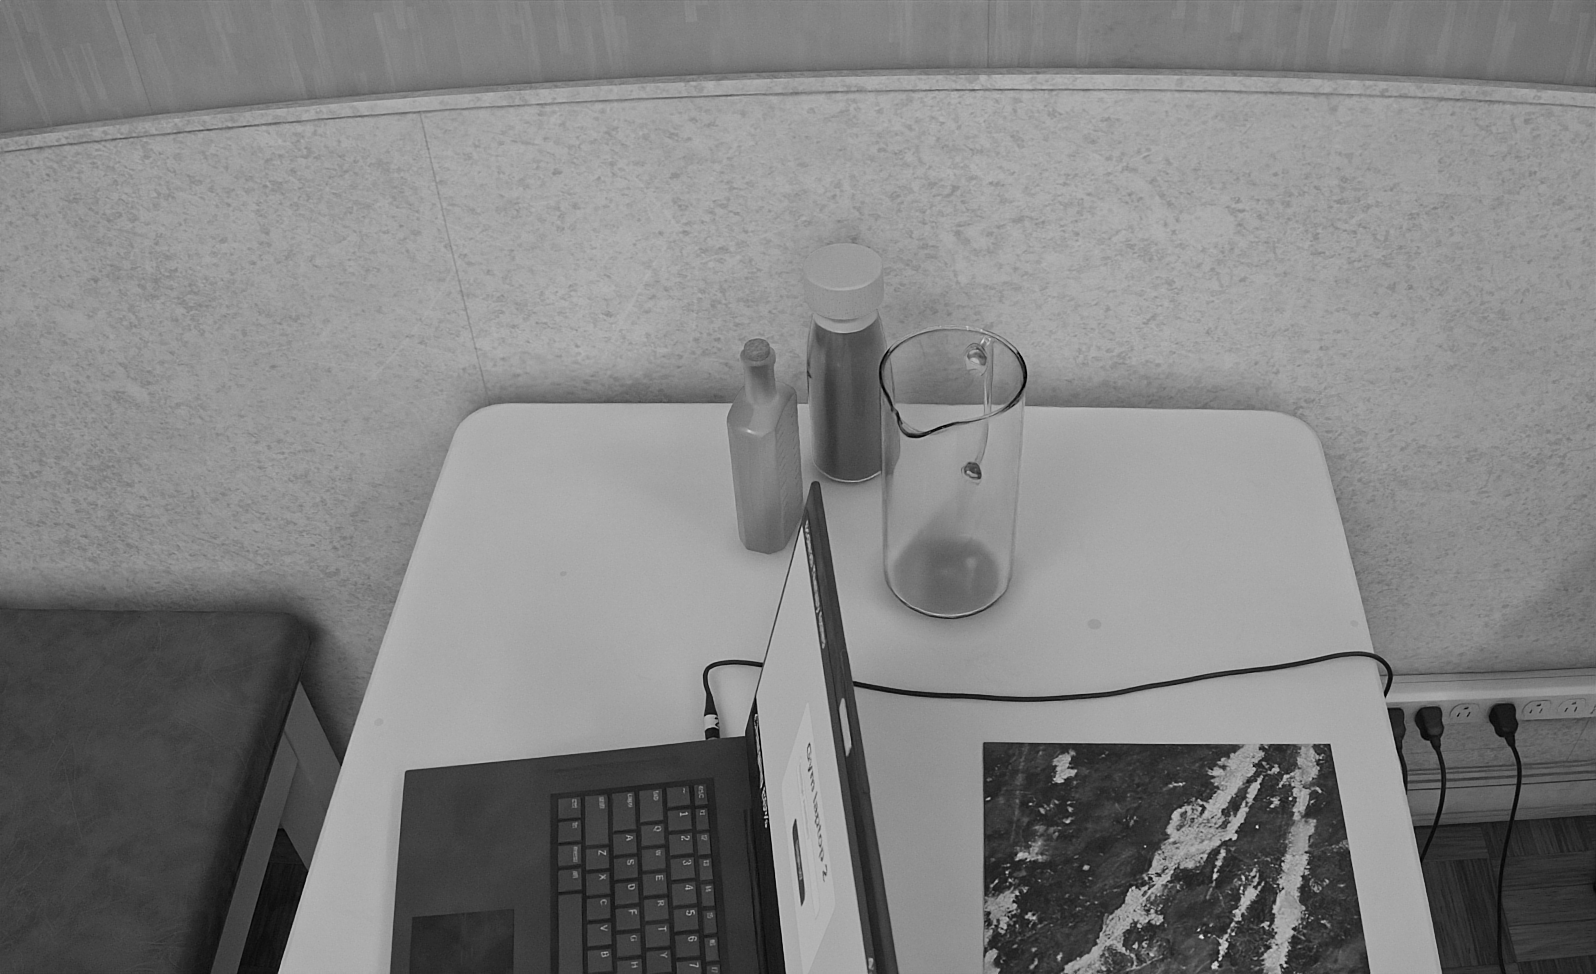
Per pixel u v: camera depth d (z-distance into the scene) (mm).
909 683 1058
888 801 986
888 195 1169
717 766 995
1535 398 1285
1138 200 1161
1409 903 900
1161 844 947
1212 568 1121
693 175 1162
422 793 988
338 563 1502
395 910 922
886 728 1030
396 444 1380
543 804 978
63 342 1299
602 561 1160
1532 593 1473
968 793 987
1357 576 1462
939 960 898
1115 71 1083
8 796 1341
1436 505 1387
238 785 1357
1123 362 1280
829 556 808
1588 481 1355
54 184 1173
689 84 1101
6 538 1497
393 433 1370
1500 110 1078
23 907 1248
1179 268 1206
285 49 1093
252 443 1385
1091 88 1089
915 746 1018
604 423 1279
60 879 1271
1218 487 1184
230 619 1504
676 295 1247
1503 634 1520
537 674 1081
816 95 1107
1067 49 1078
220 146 1148
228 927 1356
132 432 1379
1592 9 1015
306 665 1626
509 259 1225
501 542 1181
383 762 1028
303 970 908
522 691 1070
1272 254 1191
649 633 1104
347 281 1245
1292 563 1120
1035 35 1071
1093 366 1285
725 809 970
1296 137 1111
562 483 1227
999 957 896
